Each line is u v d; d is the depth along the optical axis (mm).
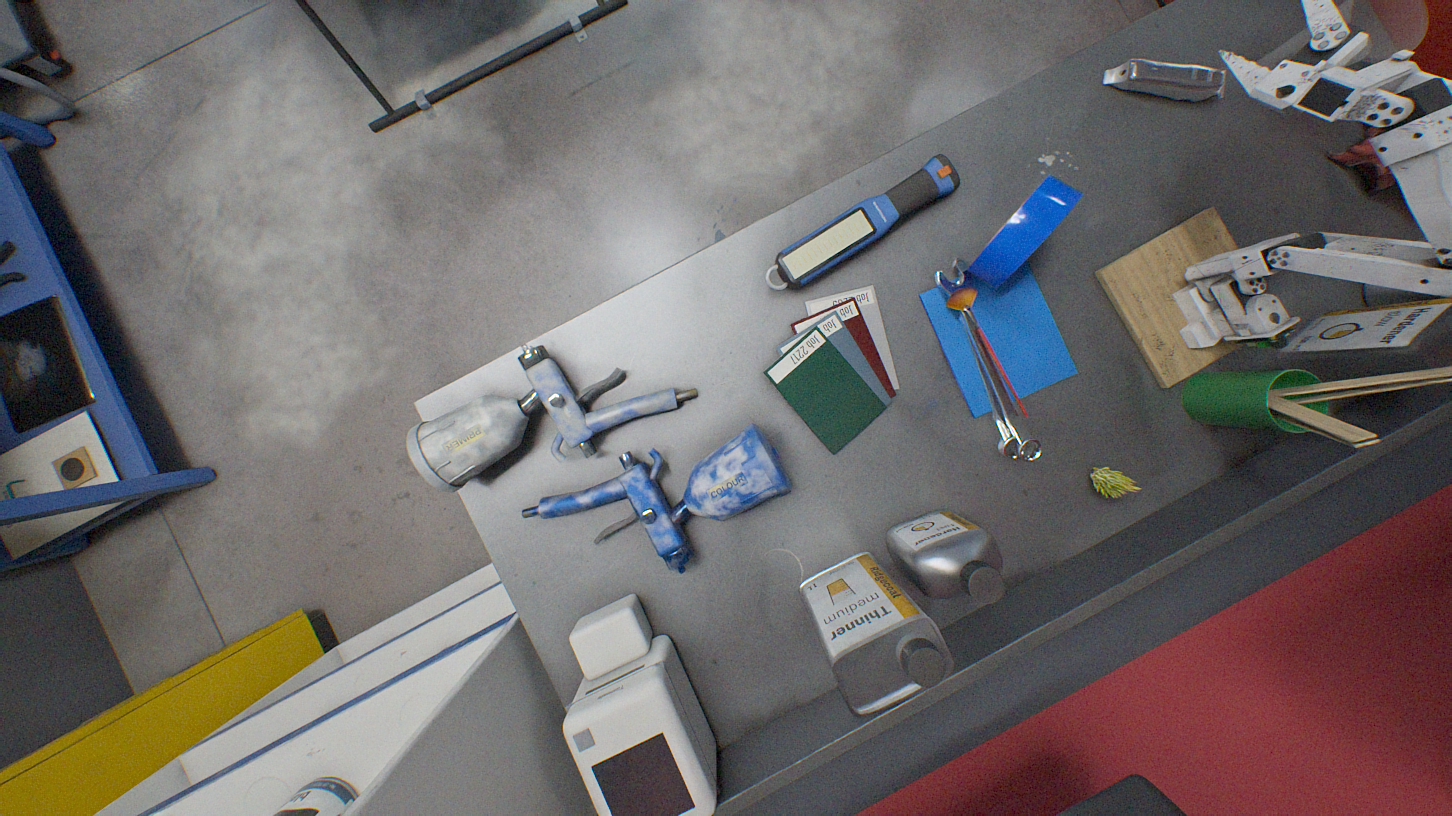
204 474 1504
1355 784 327
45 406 1368
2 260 1390
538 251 1571
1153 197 646
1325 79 417
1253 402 550
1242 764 367
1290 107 449
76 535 1412
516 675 625
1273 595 476
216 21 1598
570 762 641
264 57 1593
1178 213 645
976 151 648
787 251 605
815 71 1594
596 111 1588
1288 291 642
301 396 1552
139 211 1574
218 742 1007
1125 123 650
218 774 696
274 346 1558
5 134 1487
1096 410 636
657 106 1589
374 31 1597
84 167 1579
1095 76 652
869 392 624
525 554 628
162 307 1562
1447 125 378
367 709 678
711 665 623
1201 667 447
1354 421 602
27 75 1590
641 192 1578
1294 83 442
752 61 1595
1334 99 416
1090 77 652
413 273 1567
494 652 608
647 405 605
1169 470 633
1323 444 592
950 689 544
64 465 1335
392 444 1547
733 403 635
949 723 522
